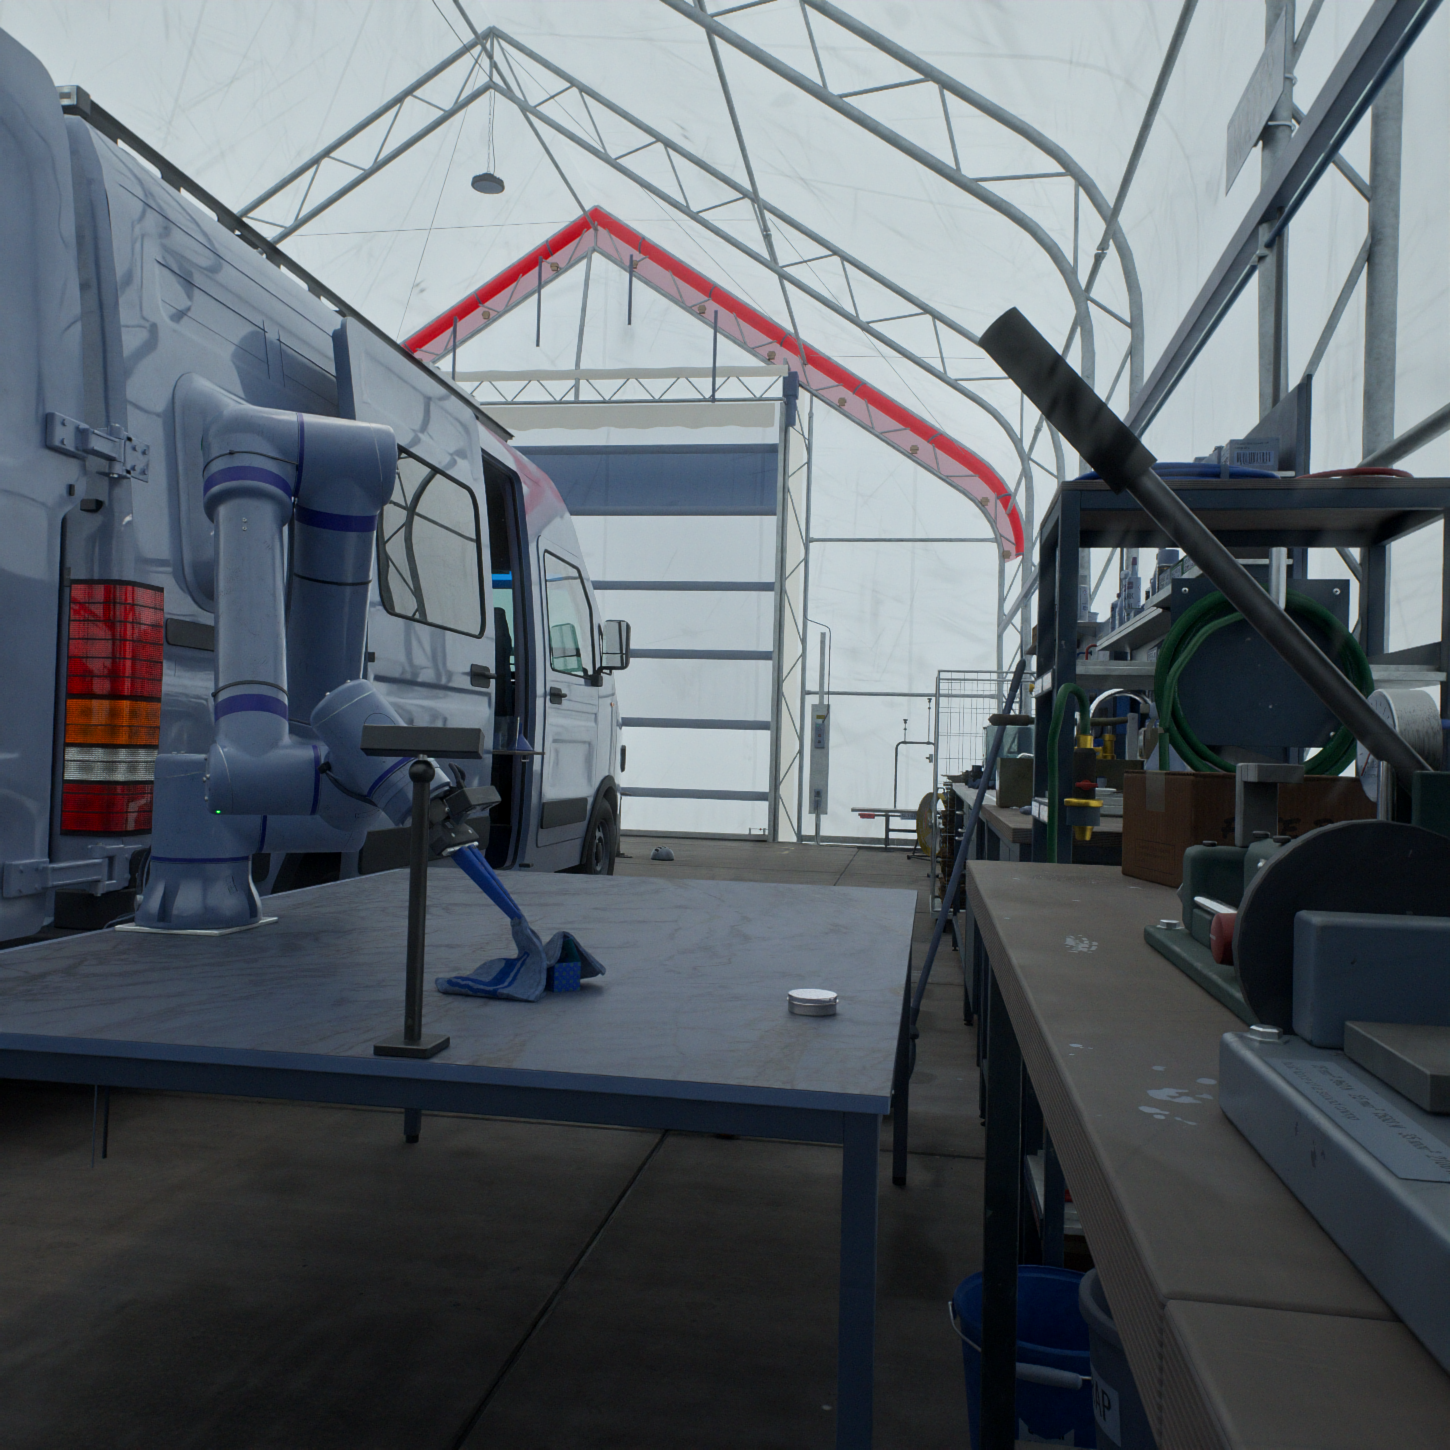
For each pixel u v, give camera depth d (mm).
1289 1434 239
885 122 8158
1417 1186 293
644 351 15076
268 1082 1308
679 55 9350
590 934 2170
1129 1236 345
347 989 1629
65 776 3093
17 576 2794
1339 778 1262
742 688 14672
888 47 7132
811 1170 3099
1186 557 3003
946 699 14410
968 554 14412
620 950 2006
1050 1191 1972
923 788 14429
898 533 14544
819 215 10543
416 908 1309
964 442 14320
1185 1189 374
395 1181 2940
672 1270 2481
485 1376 2048
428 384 4725
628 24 9441
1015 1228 1505
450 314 15366
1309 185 2856
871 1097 1193
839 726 14600
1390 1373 265
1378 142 3169
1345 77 2561
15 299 2783
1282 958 471
